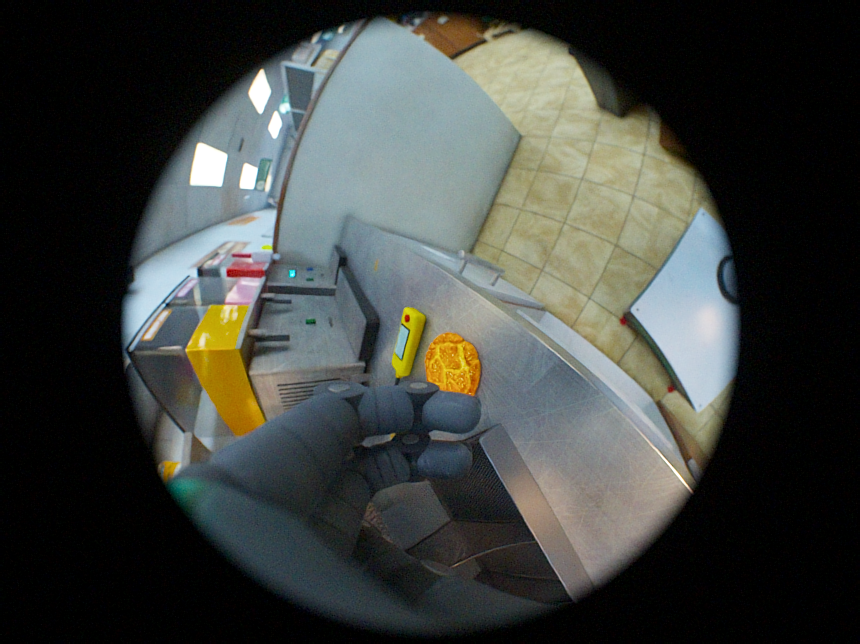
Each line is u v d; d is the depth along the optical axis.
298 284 0.567
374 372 0.431
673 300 0.276
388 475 0.061
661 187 0.315
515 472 0.138
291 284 0.549
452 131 0.680
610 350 0.636
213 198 1.407
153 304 0.346
